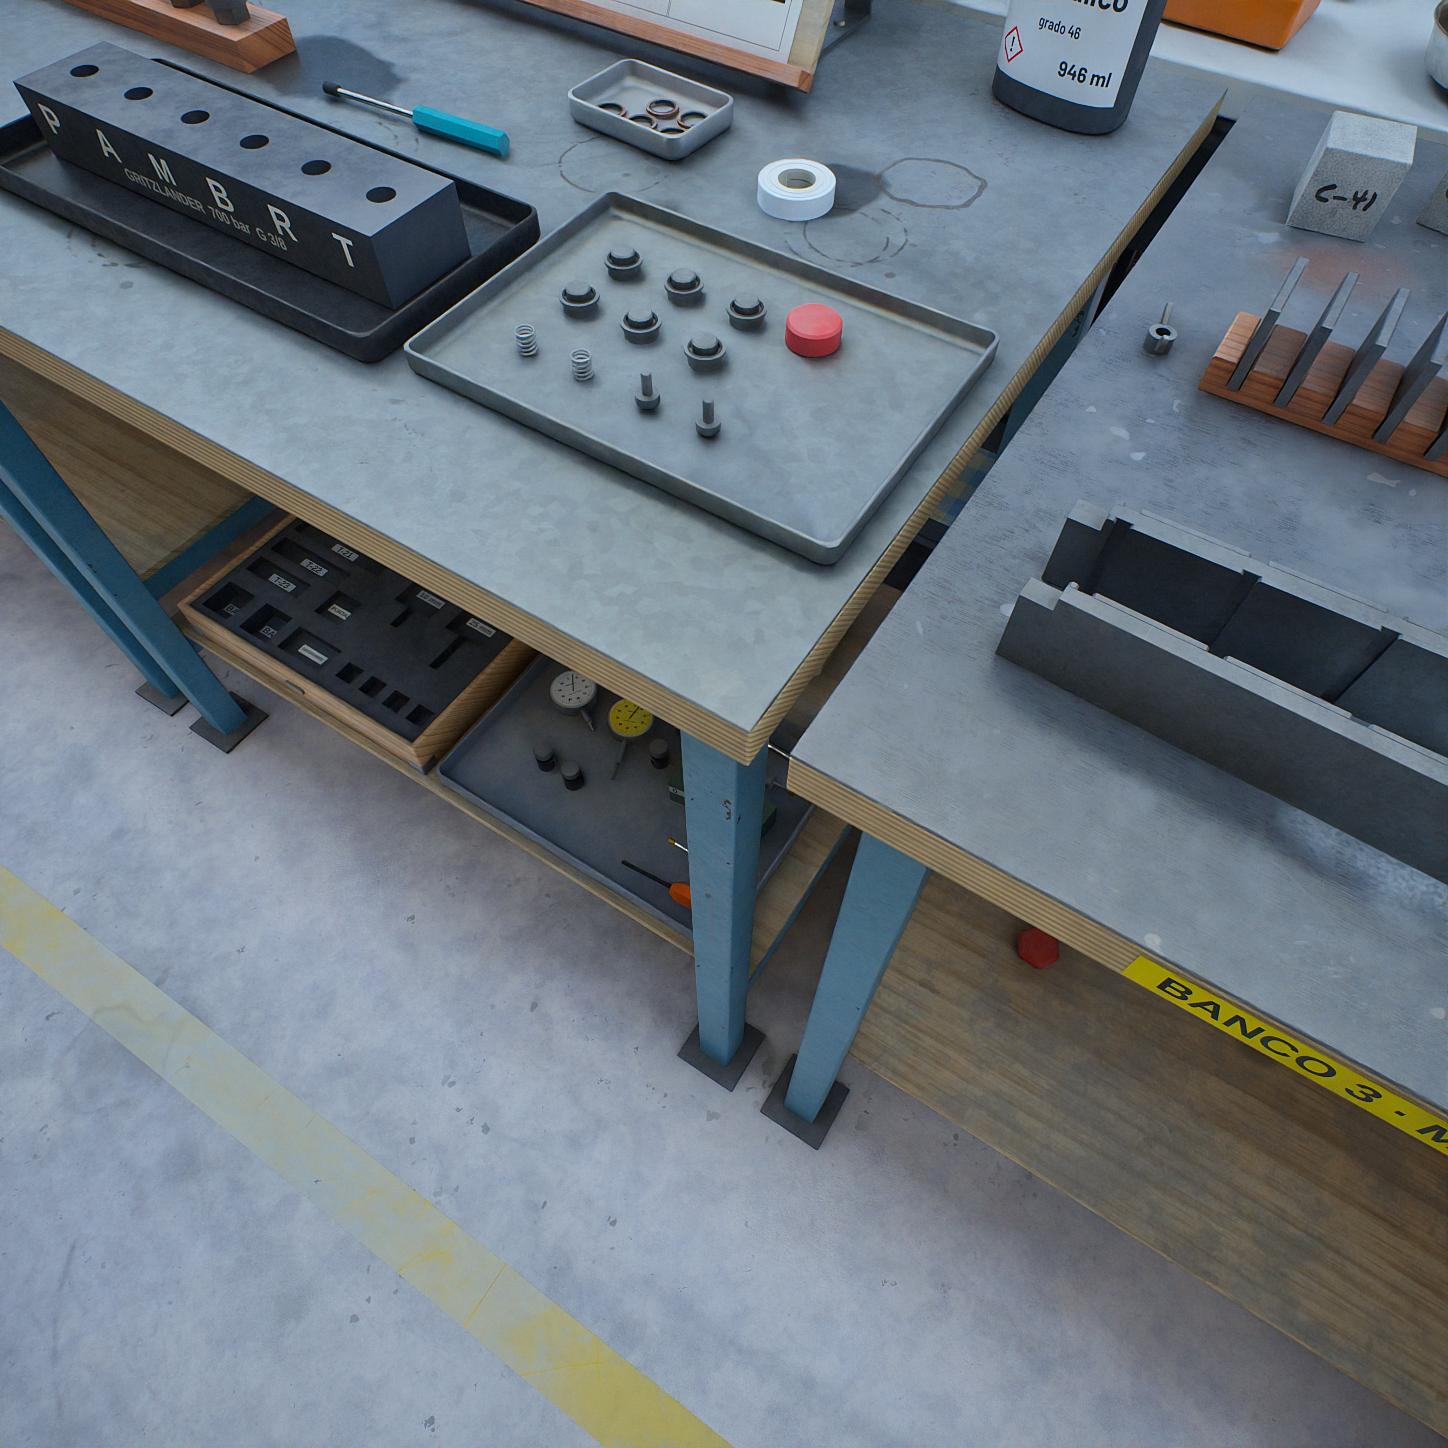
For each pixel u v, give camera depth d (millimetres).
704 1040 1116
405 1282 1041
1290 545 479
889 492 488
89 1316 1022
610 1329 1020
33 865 1300
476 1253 1056
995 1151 1119
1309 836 391
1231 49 794
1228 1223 893
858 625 1273
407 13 790
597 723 1179
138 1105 1136
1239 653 432
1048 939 1020
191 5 737
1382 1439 979
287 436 513
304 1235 1064
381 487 493
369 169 567
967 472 1450
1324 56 788
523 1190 1091
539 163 667
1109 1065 968
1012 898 393
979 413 530
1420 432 497
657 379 538
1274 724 373
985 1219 1081
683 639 442
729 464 501
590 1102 1143
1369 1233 890
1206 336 570
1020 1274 1052
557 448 511
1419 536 483
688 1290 1040
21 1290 1034
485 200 619
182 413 522
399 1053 1171
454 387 528
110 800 1355
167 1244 1059
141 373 539
